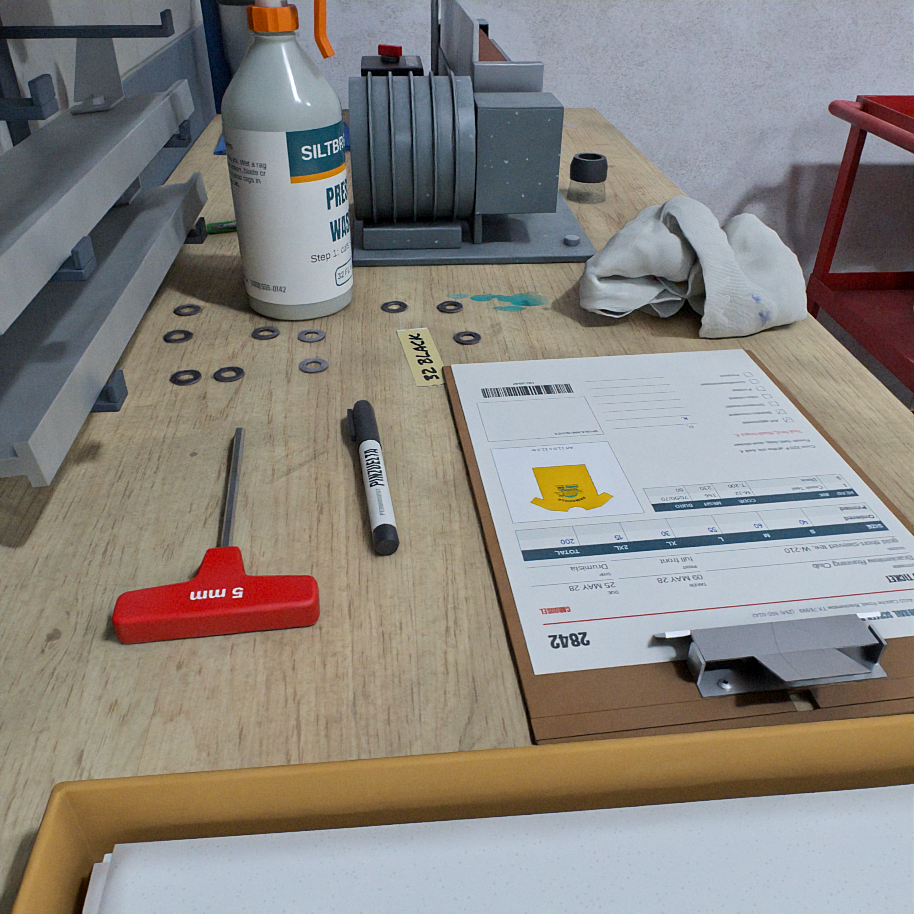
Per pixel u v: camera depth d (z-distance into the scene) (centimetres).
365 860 25.0
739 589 39.1
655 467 47.4
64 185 42.6
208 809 26.1
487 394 54.1
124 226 63.0
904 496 46.0
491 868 24.8
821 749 27.6
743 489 45.8
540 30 148.2
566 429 50.7
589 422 51.4
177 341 60.6
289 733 32.5
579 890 24.3
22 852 28.3
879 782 29.1
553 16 147.0
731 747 27.0
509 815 27.9
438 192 71.5
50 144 55.9
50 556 41.0
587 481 46.2
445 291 69.2
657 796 28.2
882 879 24.6
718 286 59.3
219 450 49.1
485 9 145.5
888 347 142.8
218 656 35.8
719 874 24.7
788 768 28.0
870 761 28.3
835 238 164.3
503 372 56.6
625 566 40.4
